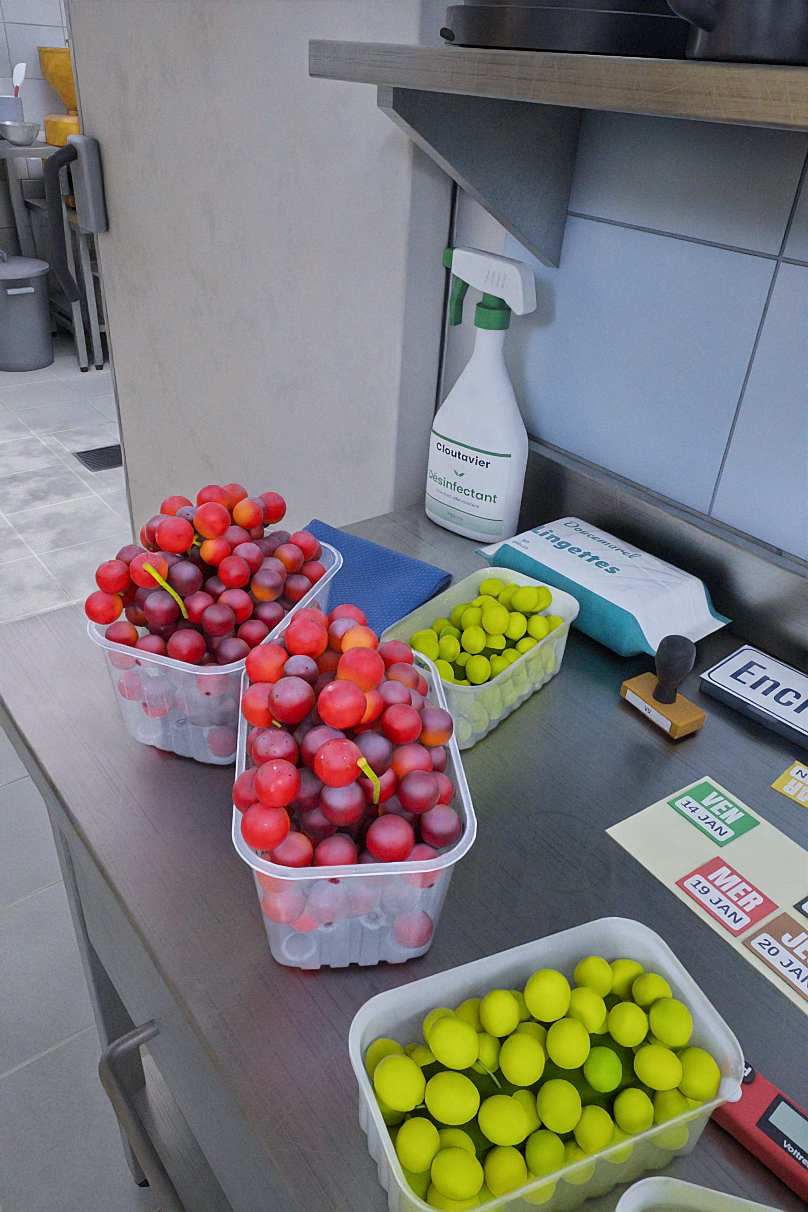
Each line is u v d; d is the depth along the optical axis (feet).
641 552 2.557
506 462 2.729
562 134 2.489
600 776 1.981
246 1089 1.342
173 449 5.032
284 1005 1.463
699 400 2.471
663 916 1.663
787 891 1.728
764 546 2.465
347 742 1.295
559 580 2.435
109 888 1.655
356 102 2.899
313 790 1.380
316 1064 1.381
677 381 2.509
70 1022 4.423
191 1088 1.655
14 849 5.330
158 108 3.981
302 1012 1.454
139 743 1.983
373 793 1.392
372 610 2.479
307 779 1.384
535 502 3.008
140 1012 1.863
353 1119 1.314
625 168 2.441
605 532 2.662
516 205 2.504
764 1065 1.425
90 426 11.133
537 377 2.936
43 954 4.737
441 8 2.612
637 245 2.483
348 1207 1.215
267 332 3.799
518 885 1.705
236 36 3.331
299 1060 1.385
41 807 5.629
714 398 2.431
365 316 3.204
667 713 2.101
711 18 1.451
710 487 2.526
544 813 1.872
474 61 1.756
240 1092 1.338
